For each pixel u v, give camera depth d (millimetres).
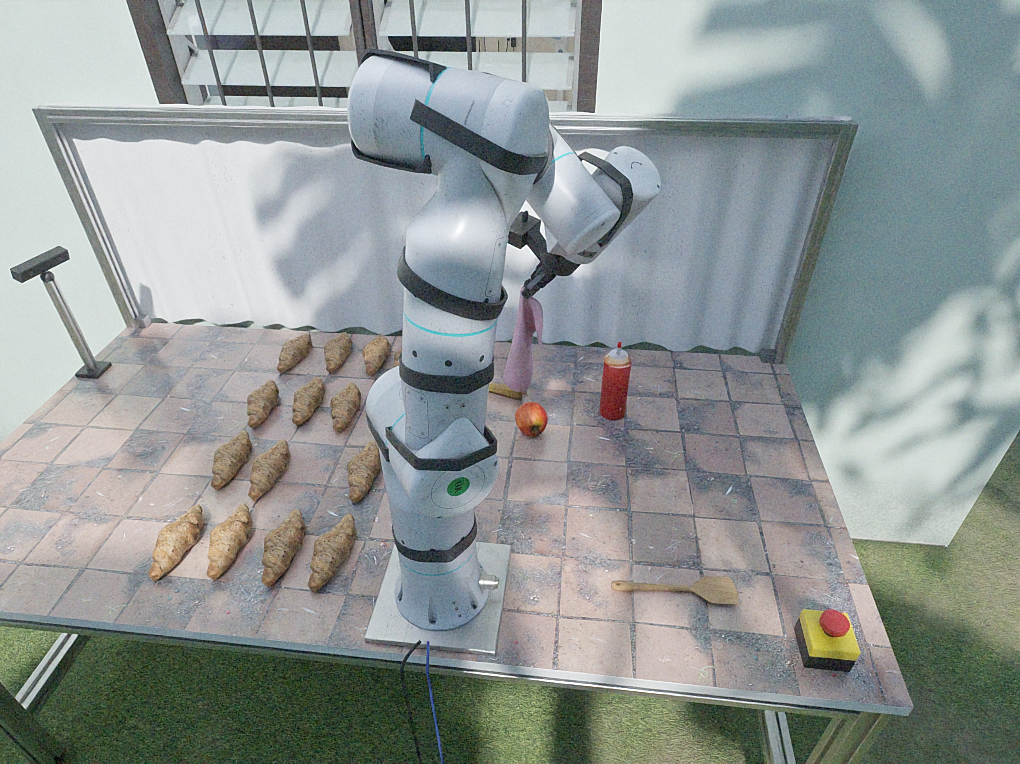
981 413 1753
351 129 630
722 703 1017
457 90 586
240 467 1358
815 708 999
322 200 1564
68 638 1624
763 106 1358
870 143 1377
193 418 1487
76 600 1108
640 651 1020
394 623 1052
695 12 1270
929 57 1270
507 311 1671
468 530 969
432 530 920
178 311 1814
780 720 1430
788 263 1523
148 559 1174
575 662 1007
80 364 2034
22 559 1178
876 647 1020
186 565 1162
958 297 1561
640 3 1272
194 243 1662
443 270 638
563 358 1655
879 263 1533
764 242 1501
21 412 2200
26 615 1094
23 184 1673
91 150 1555
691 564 1149
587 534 1205
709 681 980
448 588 1006
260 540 1205
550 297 1628
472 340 689
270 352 1695
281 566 1125
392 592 1099
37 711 1506
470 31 1343
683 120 1306
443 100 587
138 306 1805
